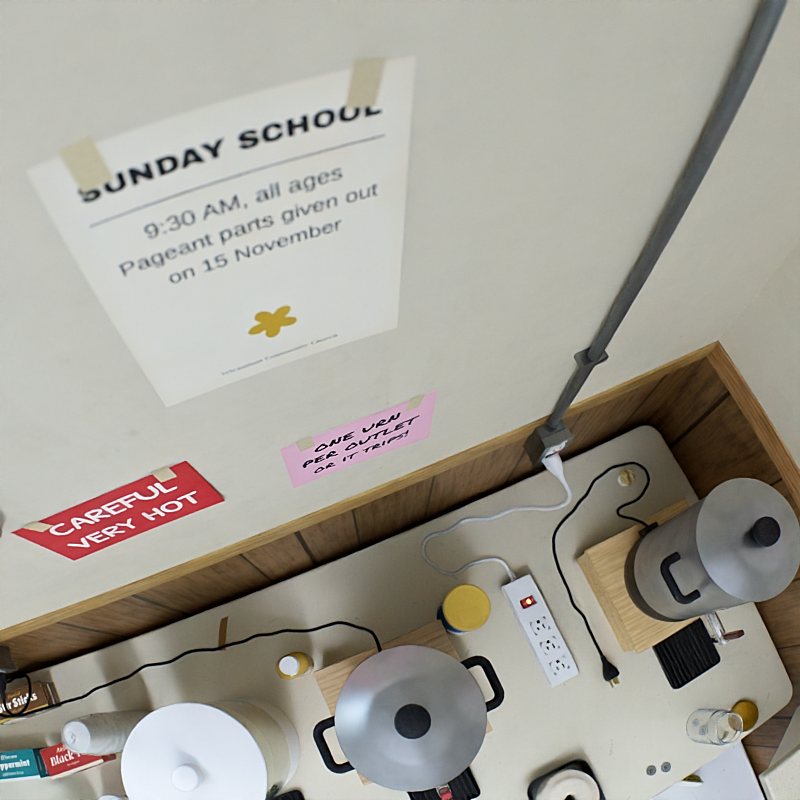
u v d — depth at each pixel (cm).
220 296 43.1
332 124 33.7
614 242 60.1
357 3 27.1
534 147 42.4
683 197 53.3
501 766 110.2
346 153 36.1
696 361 117.6
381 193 40.5
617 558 118.8
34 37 21.4
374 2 27.4
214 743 77.9
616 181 50.3
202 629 122.0
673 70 39.5
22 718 109.1
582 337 79.7
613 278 67.6
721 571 83.2
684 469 138.6
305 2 26.0
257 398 58.7
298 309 48.4
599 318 76.4
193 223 36.0
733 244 73.2
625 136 45.0
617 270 66.2
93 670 117.6
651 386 118.9
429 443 91.8
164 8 23.3
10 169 26.8
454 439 95.2
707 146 47.2
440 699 75.7
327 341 54.1
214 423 59.5
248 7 25.1
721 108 43.4
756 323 99.5
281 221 39.1
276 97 30.5
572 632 121.3
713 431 122.9
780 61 41.8
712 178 55.9
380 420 75.8
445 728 74.1
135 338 42.8
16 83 22.9
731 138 50.5
